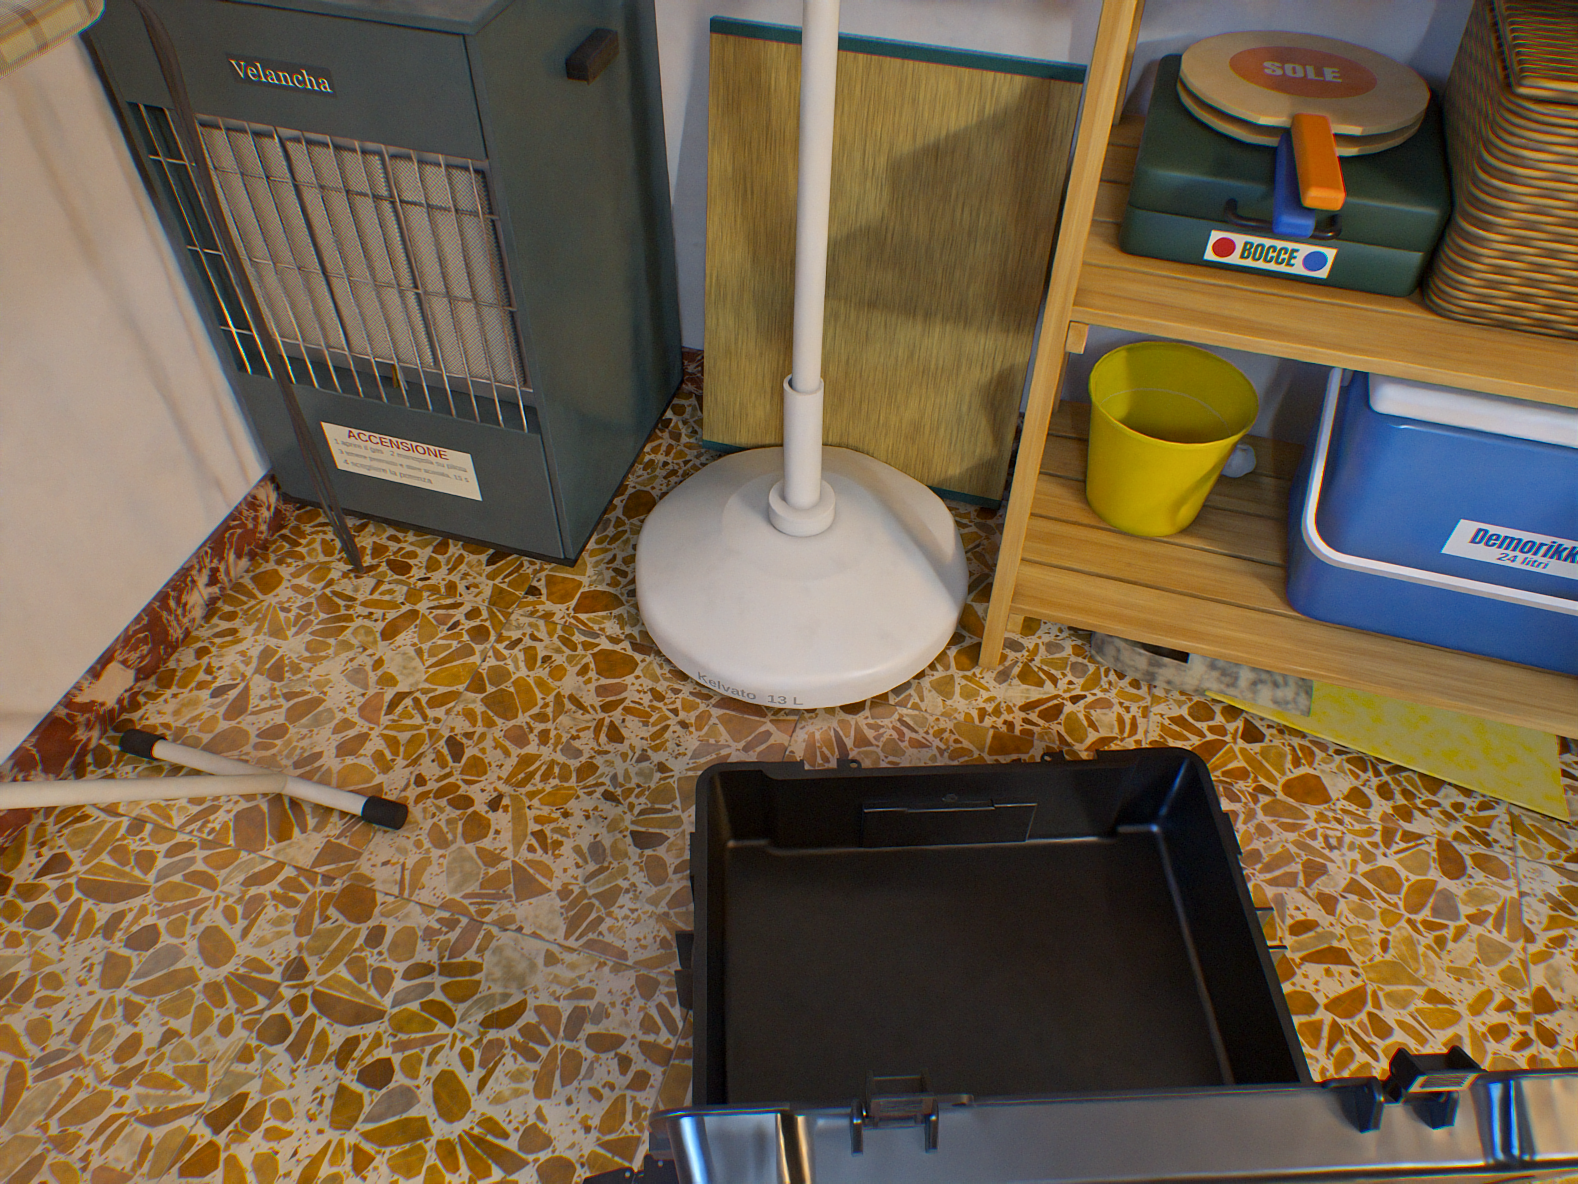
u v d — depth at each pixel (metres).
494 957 1.223
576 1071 1.145
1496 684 1.313
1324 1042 1.170
